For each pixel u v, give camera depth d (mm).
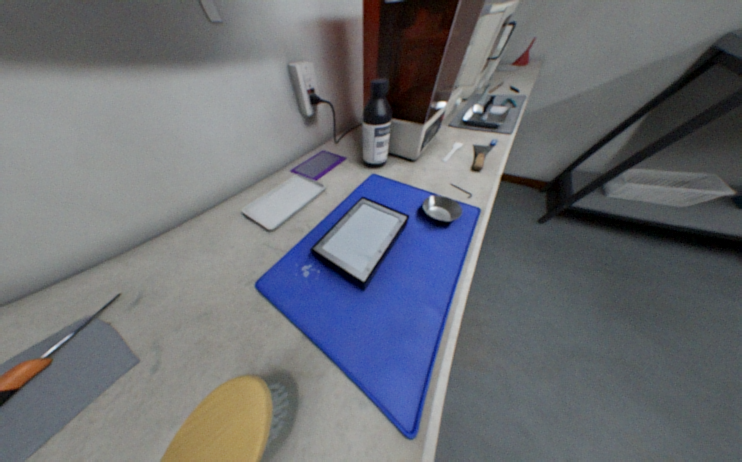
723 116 1248
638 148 1414
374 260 311
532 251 1350
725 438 845
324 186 496
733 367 973
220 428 150
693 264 1274
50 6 271
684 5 1114
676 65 1199
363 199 422
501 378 900
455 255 345
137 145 345
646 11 1147
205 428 151
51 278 349
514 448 780
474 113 825
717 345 1019
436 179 516
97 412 237
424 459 195
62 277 356
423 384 227
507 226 1515
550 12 1246
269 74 463
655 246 1358
